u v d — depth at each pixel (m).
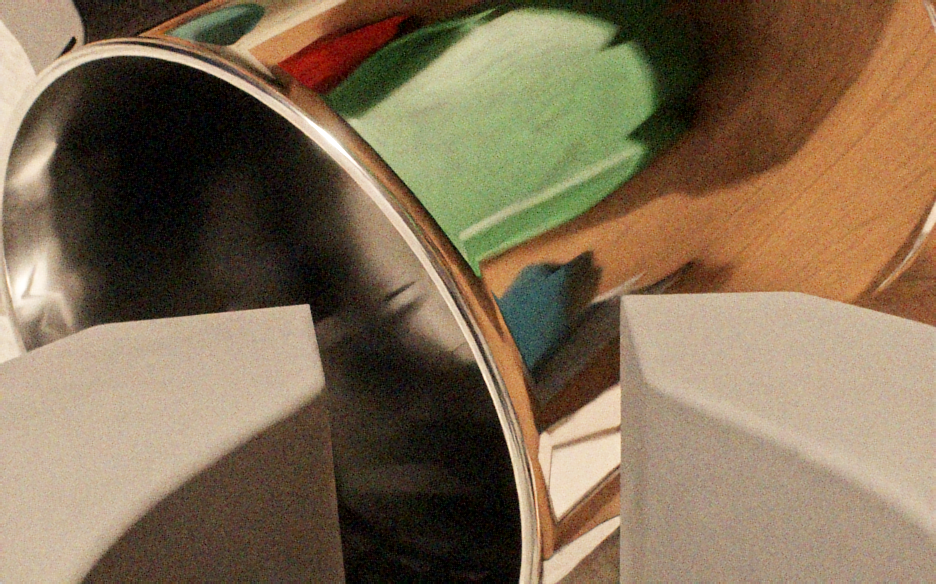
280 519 0.065
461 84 0.152
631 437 0.083
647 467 0.071
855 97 0.194
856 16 0.198
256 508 0.063
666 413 0.067
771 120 0.179
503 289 0.144
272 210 0.226
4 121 0.373
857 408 0.061
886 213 0.205
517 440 0.142
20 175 0.182
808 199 0.184
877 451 0.054
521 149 0.151
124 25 0.266
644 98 0.165
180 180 0.209
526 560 0.149
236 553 0.061
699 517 0.066
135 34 0.162
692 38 0.174
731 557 0.063
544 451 0.147
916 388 0.064
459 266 0.140
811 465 0.056
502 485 0.217
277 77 0.145
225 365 0.075
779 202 0.178
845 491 0.053
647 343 0.076
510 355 0.142
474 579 0.194
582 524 0.158
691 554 0.067
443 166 0.145
